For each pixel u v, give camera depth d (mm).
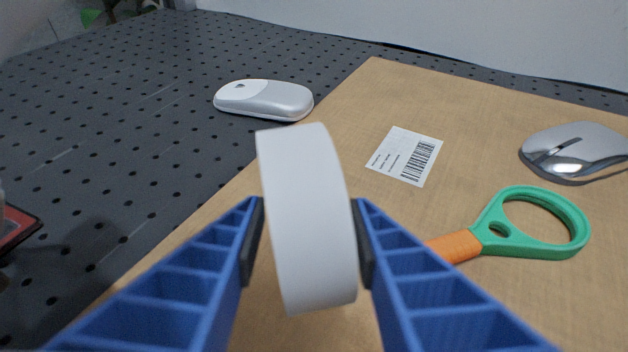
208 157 289
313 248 73
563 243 221
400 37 494
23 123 323
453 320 55
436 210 241
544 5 377
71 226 229
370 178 266
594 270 206
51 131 313
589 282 199
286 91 334
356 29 510
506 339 55
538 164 270
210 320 52
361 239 80
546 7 378
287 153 80
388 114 341
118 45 478
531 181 267
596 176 261
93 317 52
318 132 86
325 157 78
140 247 217
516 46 414
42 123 323
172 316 55
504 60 430
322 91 384
